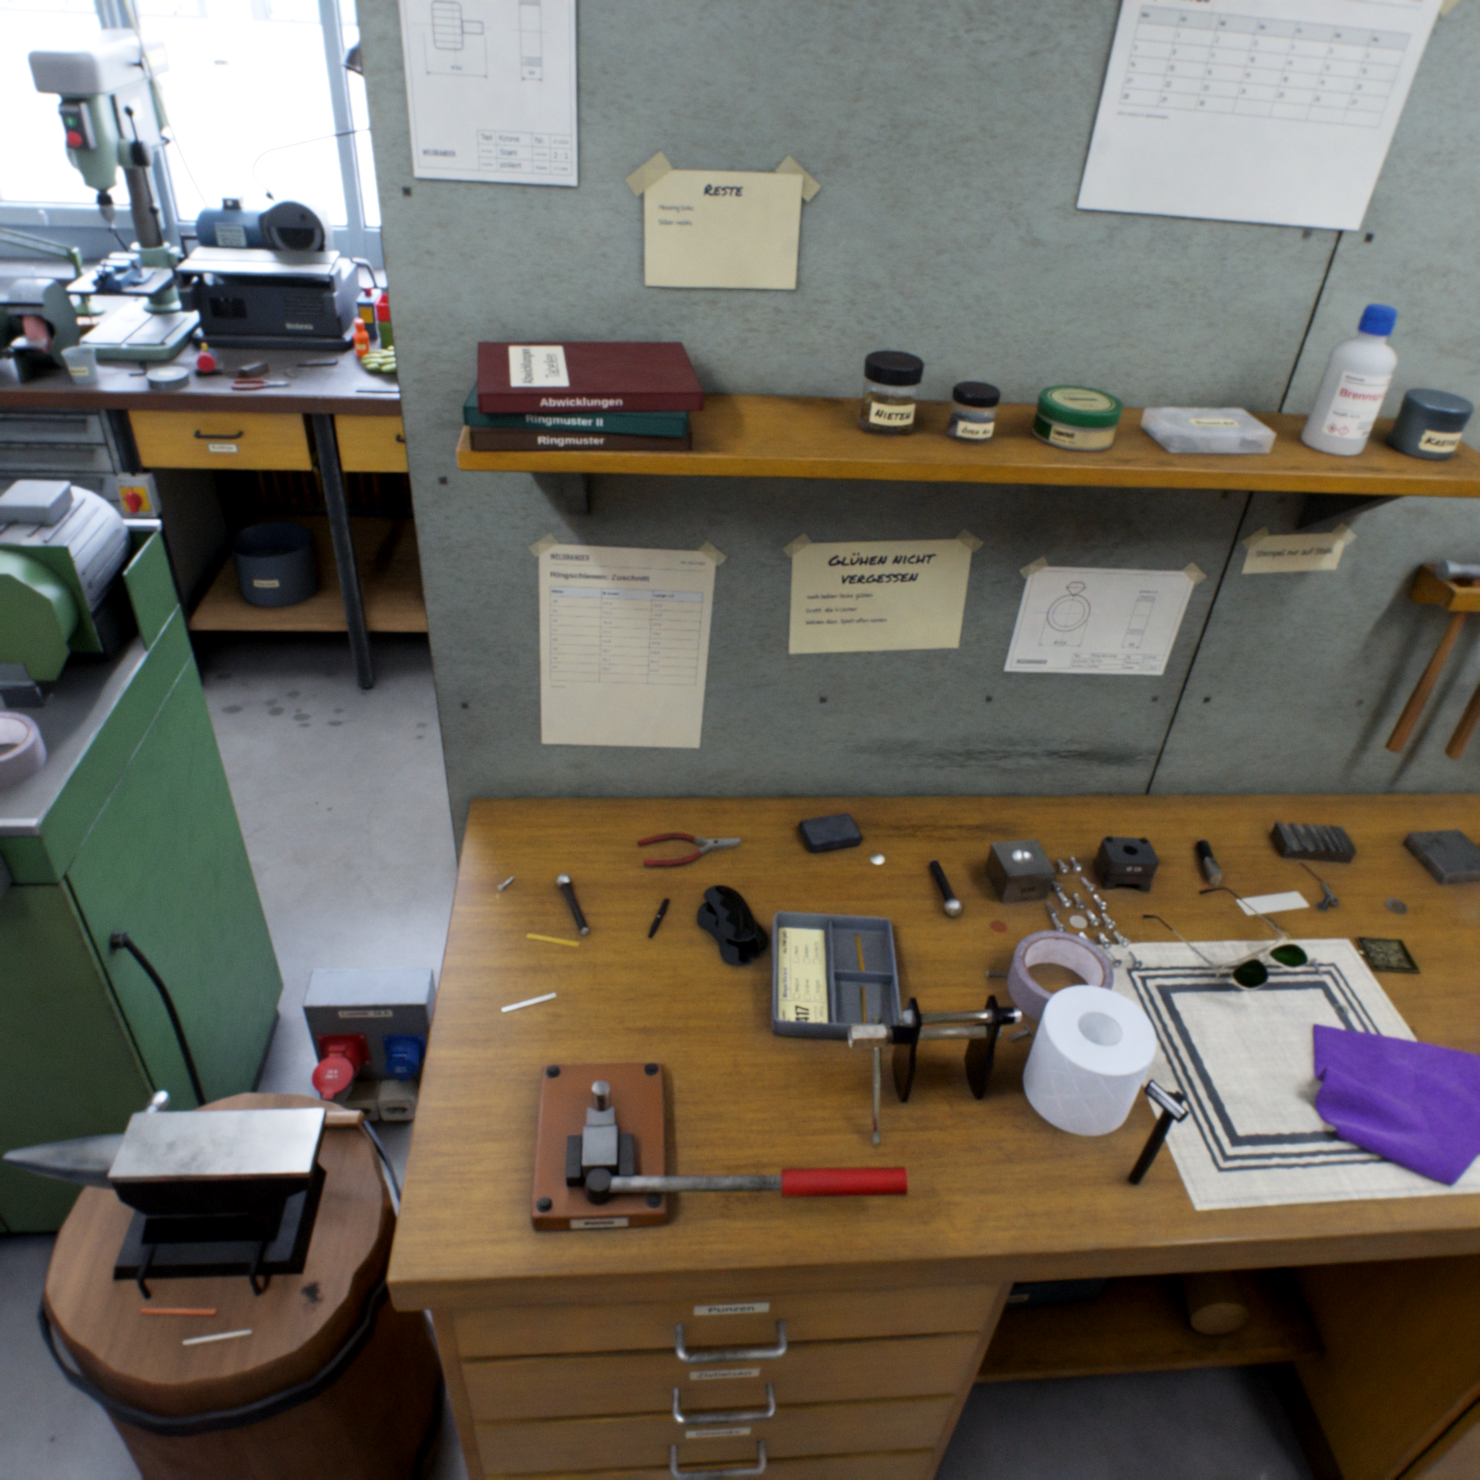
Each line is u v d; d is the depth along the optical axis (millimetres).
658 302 1110
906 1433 1245
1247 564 1344
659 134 1020
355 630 3068
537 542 1253
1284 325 1173
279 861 2612
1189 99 1033
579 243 1071
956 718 1450
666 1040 1164
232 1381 1176
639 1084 1090
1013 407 1185
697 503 1242
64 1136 1637
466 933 1266
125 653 1581
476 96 987
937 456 1062
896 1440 1254
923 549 1297
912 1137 1088
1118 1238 1015
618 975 1230
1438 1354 1418
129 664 1560
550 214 1053
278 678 3208
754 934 1272
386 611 3155
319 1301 1243
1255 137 1057
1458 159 1085
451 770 1435
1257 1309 1698
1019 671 1413
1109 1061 1054
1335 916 1373
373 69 971
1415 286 1158
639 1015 1188
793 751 1461
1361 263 1139
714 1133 1079
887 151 1044
